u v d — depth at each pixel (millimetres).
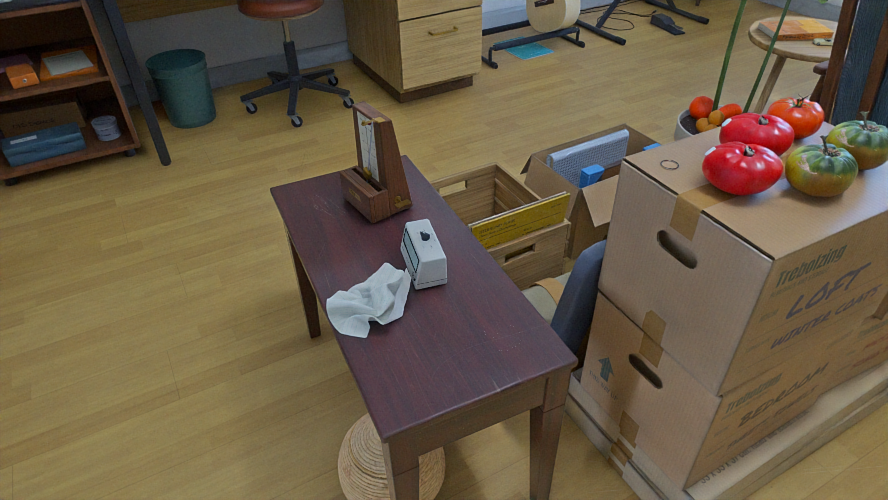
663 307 1049
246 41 3020
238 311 1810
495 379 977
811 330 1034
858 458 1400
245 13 2498
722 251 891
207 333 1742
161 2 2657
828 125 1101
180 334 1740
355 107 1253
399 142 2593
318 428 1487
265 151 2552
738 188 891
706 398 1038
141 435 1480
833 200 917
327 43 3228
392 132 1220
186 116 2684
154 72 2554
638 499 1332
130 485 1378
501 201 2044
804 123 1020
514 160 2461
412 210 1347
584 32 3587
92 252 2041
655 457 1229
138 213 2214
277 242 2067
